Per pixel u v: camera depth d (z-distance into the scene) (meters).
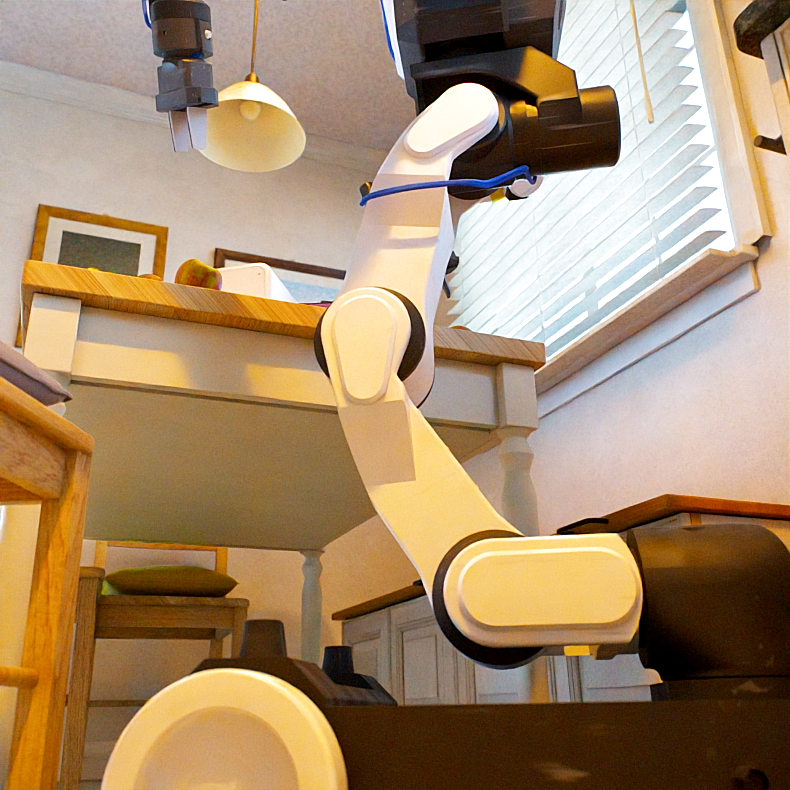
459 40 1.214
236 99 2.244
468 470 2.914
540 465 2.474
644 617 0.888
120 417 1.340
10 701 0.997
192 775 0.688
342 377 0.991
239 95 2.054
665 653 0.870
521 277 2.511
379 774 0.707
